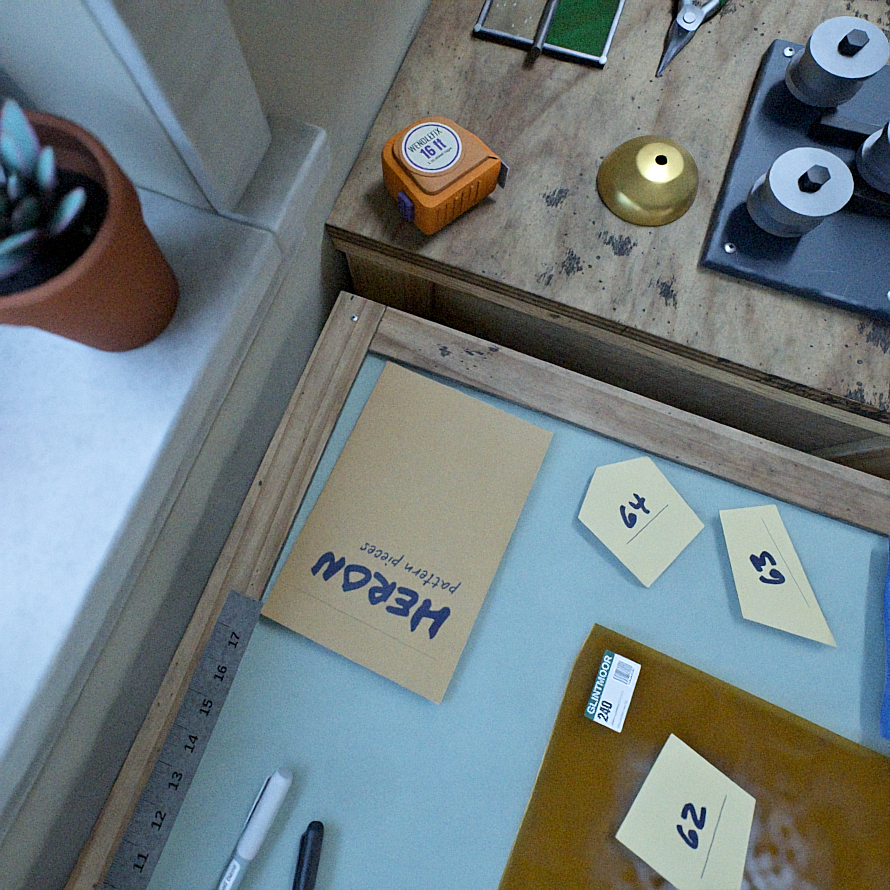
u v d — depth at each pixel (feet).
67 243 0.622
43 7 0.554
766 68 1.337
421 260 1.283
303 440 1.218
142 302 0.690
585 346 1.476
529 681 1.113
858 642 1.130
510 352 1.268
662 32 1.416
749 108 1.328
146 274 0.672
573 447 1.236
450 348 1.271
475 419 1.214
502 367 1.258
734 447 1.208
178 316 0.794
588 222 1.279
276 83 0.886
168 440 0.754
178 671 1.098
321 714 1.099
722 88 1.371
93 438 0.749
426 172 1.143
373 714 1.099
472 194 1.208
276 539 1.163
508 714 1.097
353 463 1.190
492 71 1.391
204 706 1.073
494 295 1.326
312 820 1.052
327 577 1.130
